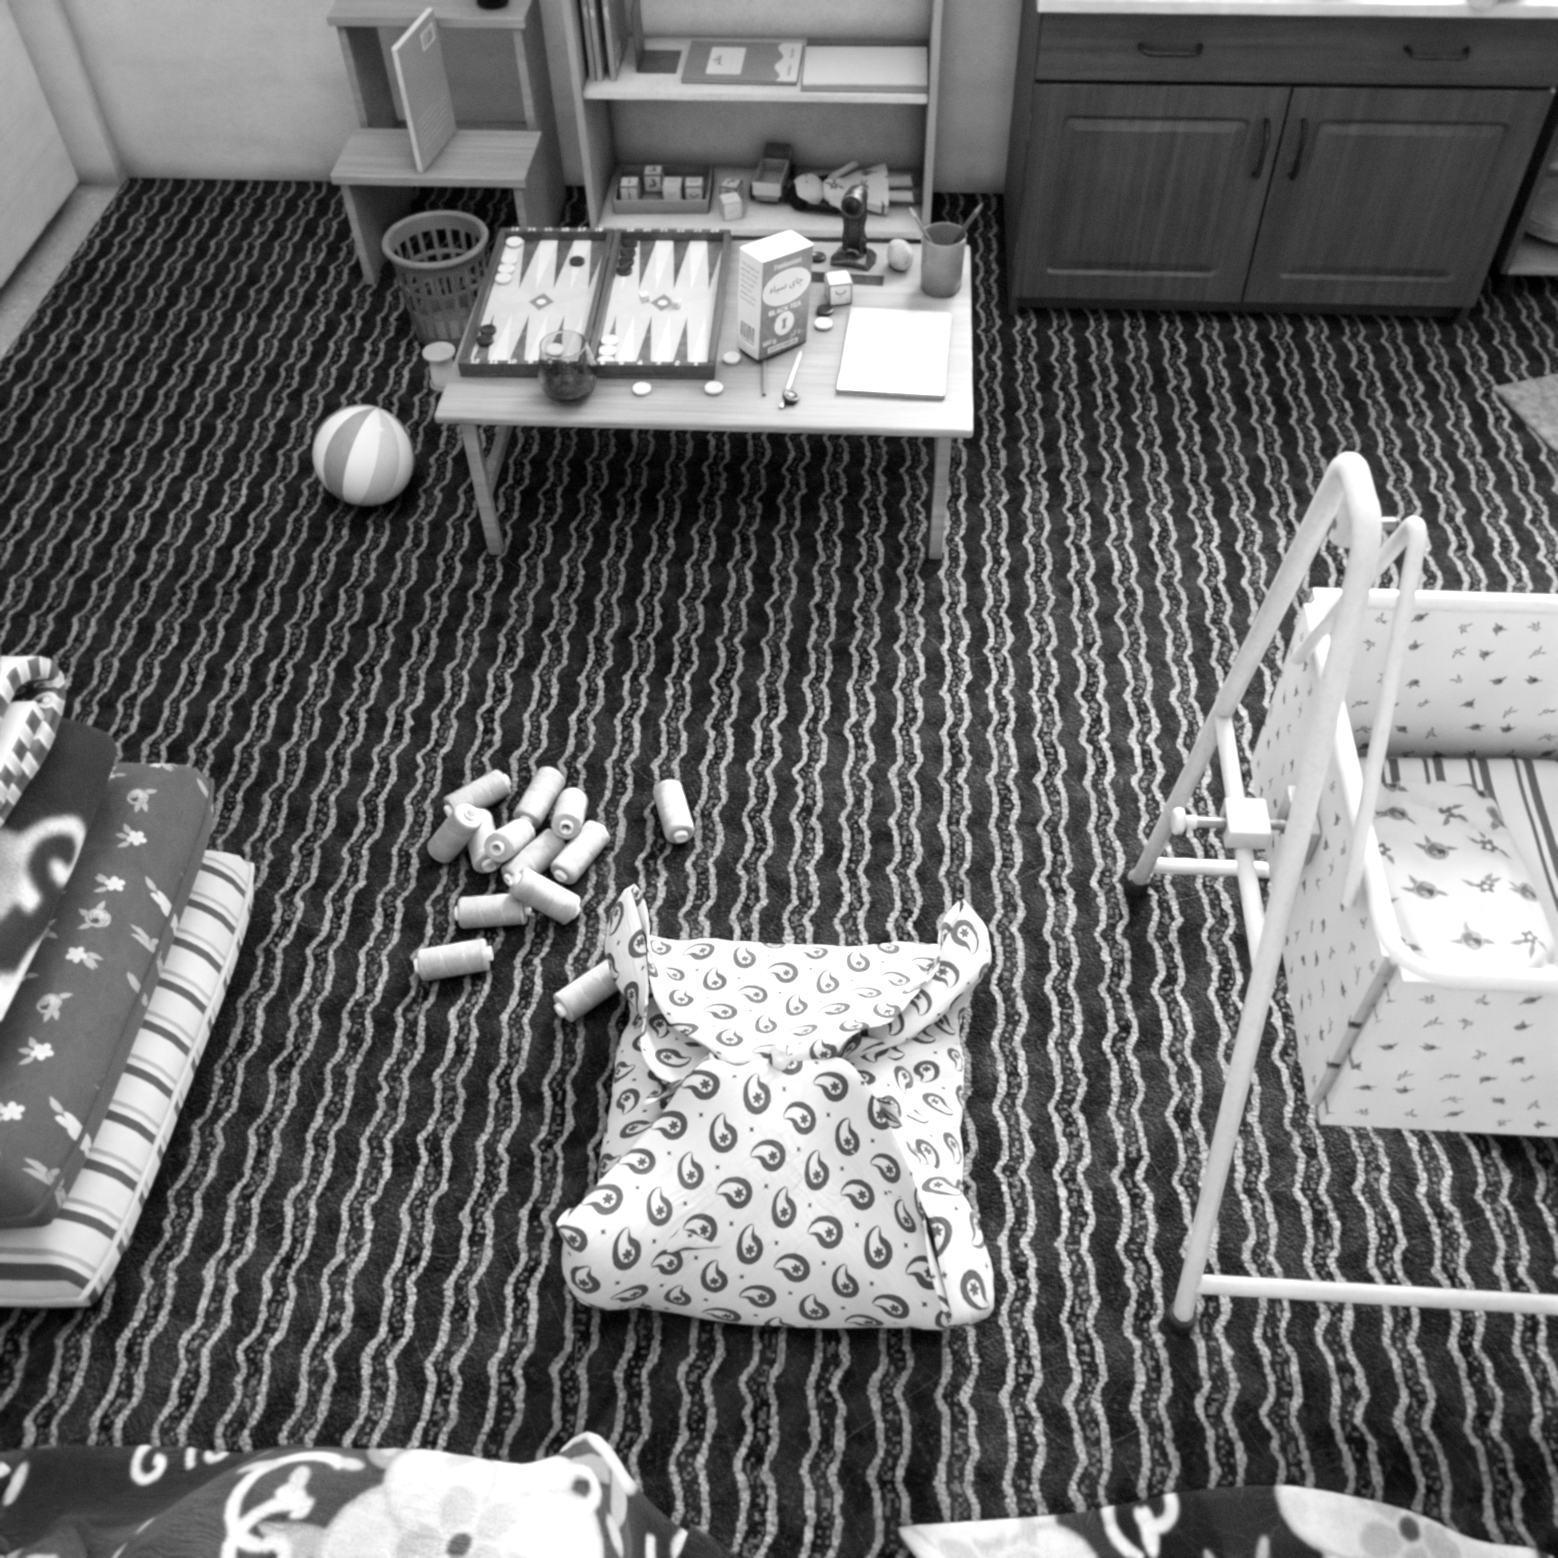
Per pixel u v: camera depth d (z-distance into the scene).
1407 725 1.667
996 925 2.025
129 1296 1.716
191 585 2.491
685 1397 1.633
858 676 2.329
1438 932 1.462
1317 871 1.441
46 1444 1.613
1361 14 2.436
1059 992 1.955
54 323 2.998
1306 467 2.639
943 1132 1.731
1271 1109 1.842
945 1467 1.582
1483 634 1.557
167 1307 1.707
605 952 1.865
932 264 2.422
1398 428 2.705
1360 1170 1.789
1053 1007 1.941
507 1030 1.933
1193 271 2.841
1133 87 2.581
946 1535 1.527
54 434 2.763
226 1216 1.776
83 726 1.729
